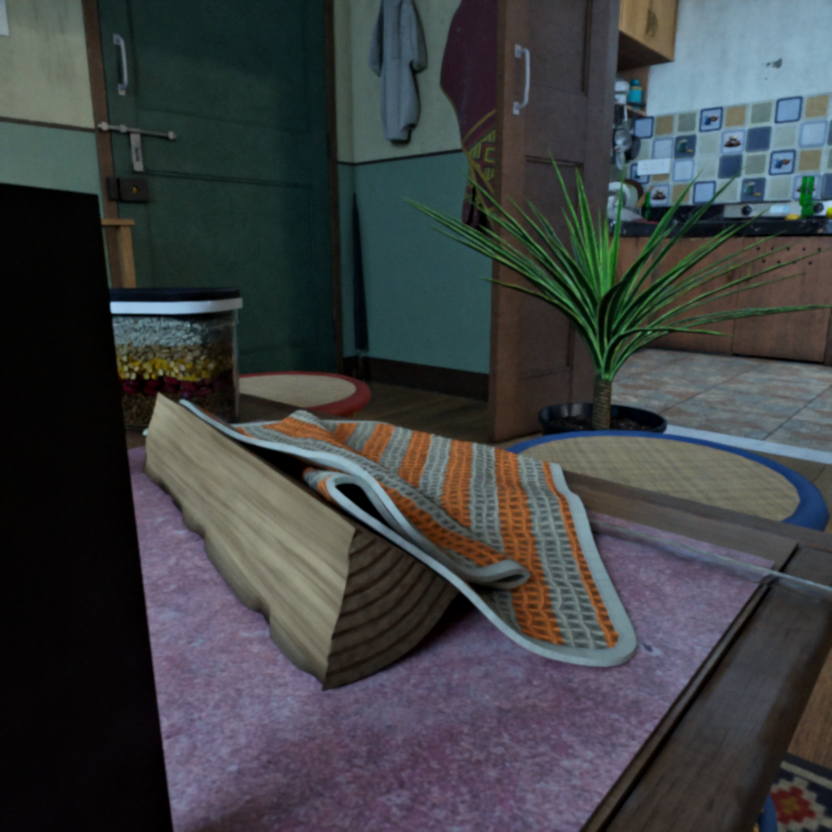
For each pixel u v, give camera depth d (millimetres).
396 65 2544
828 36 3734
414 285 2803
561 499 396
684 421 2349
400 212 2781
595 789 196
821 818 684
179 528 385
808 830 671
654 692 240
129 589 156
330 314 2935
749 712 233
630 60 4290
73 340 135
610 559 344
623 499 435
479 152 2182
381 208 2849
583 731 220
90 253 138
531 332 2097
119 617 153
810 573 333
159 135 2209
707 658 264
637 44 3957
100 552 146
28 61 1909
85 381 139
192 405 456
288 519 276
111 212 2149
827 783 730
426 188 2665
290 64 2586
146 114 2184
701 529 387
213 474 353
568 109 1998
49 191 127
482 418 2400
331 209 2845
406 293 2842
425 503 373
